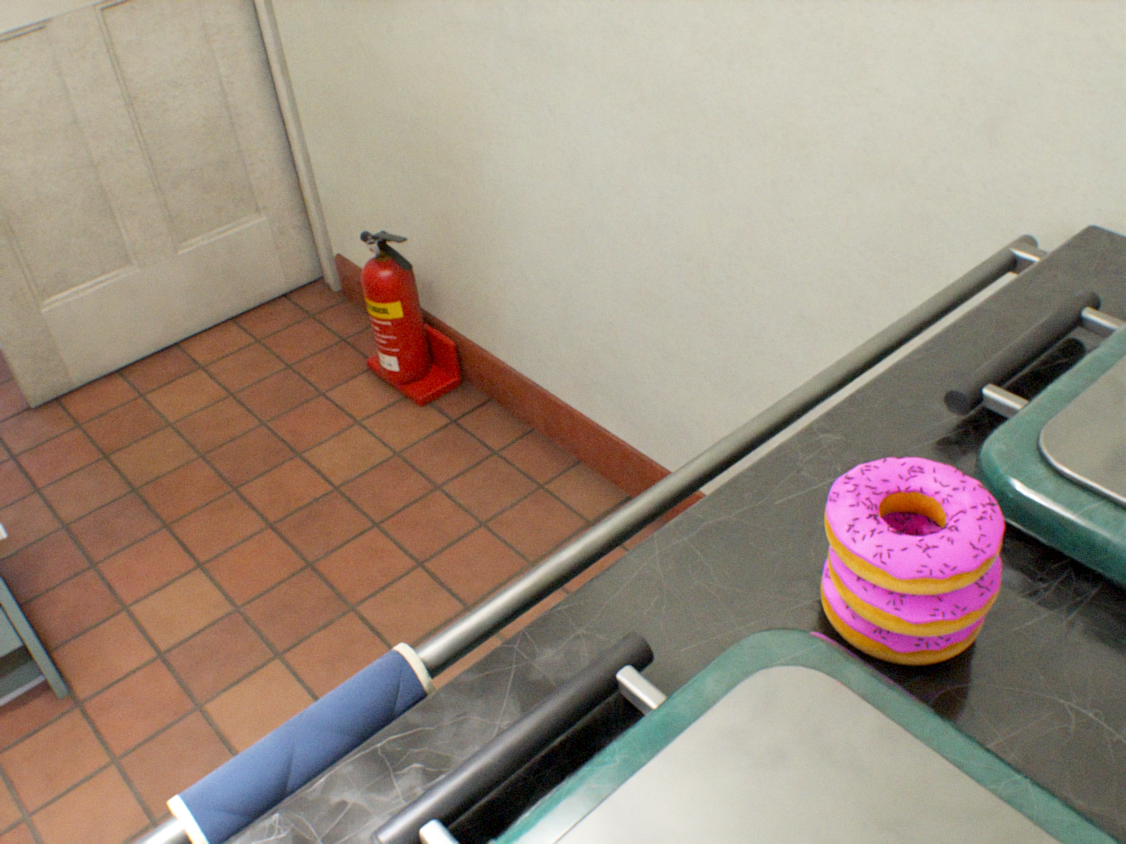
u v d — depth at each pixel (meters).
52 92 2.213
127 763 1.742
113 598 2.024
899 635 0.679
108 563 2.096
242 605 1.988
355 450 2.308
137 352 2.602
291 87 2.470
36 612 2.009
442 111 2.028
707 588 0.759
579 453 2.220
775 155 1.441
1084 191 1.135
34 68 2.166
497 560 2.030
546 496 2.157
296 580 2.027
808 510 0.812
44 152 2.256
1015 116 1.155
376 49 2.105
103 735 1.787
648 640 0.727
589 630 0.737
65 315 2.440
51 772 1.737
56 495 2.260
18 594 2.048
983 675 0.689
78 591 2.044
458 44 1.884
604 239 1.824
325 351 2.603
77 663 1.909
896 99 1.258
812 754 0.589
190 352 2.636
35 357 2.436
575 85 1.692
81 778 1.726
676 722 0.618
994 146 1.191
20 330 2.385
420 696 0.748
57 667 1.905
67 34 2.170
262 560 2.074
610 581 0.770
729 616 0.739
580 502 2.137
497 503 2.151
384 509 2.160
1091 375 0.835
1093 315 0.922
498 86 1.851
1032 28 1.094
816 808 0.565
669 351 1.834
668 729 0.615
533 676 0.711
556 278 1.998
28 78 2.167
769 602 0.746
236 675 1.865
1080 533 0.723
